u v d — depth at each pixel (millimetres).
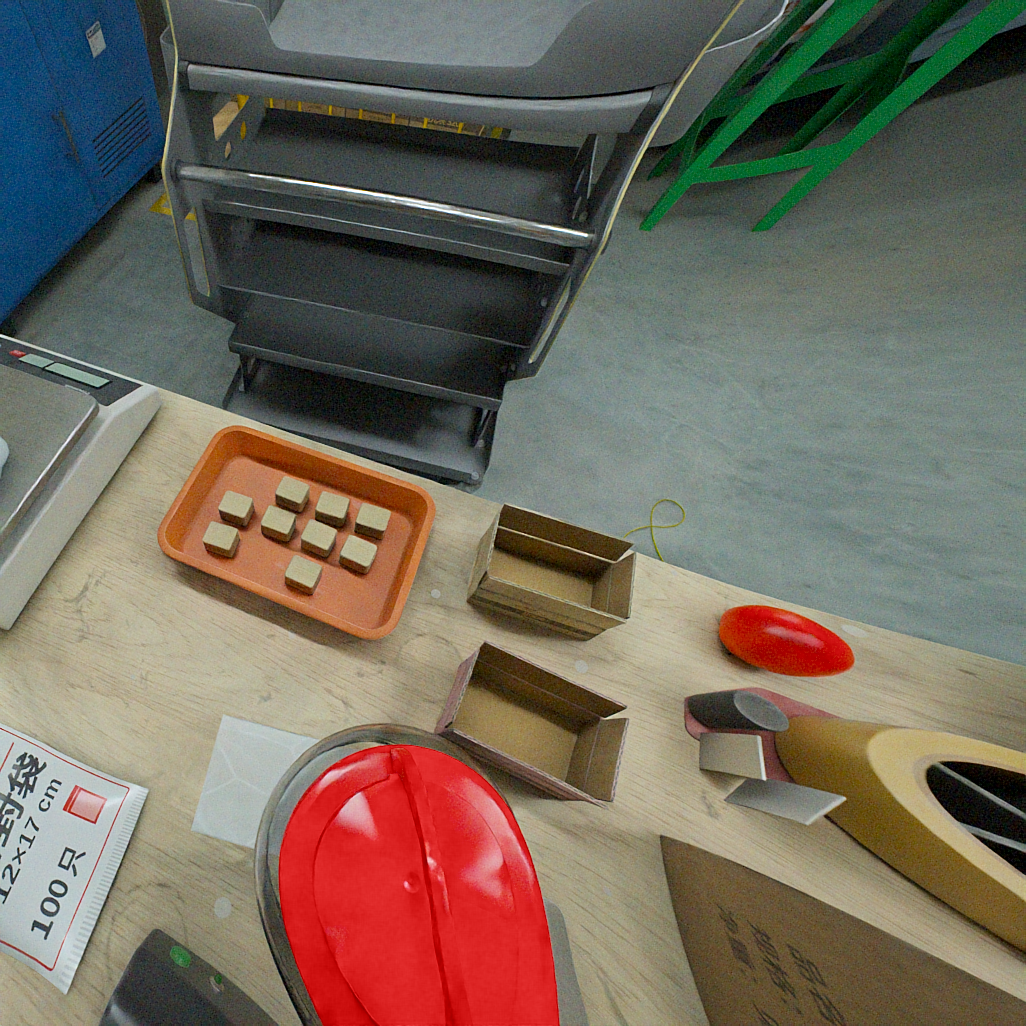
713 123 2268
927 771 434
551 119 679
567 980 390
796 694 484
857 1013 342
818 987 352
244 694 499
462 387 1223
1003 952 432
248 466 618
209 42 738
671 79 651
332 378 1553
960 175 1947
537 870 423
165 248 2054
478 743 401
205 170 819
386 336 1307
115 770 471
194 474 564
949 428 1536
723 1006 390
